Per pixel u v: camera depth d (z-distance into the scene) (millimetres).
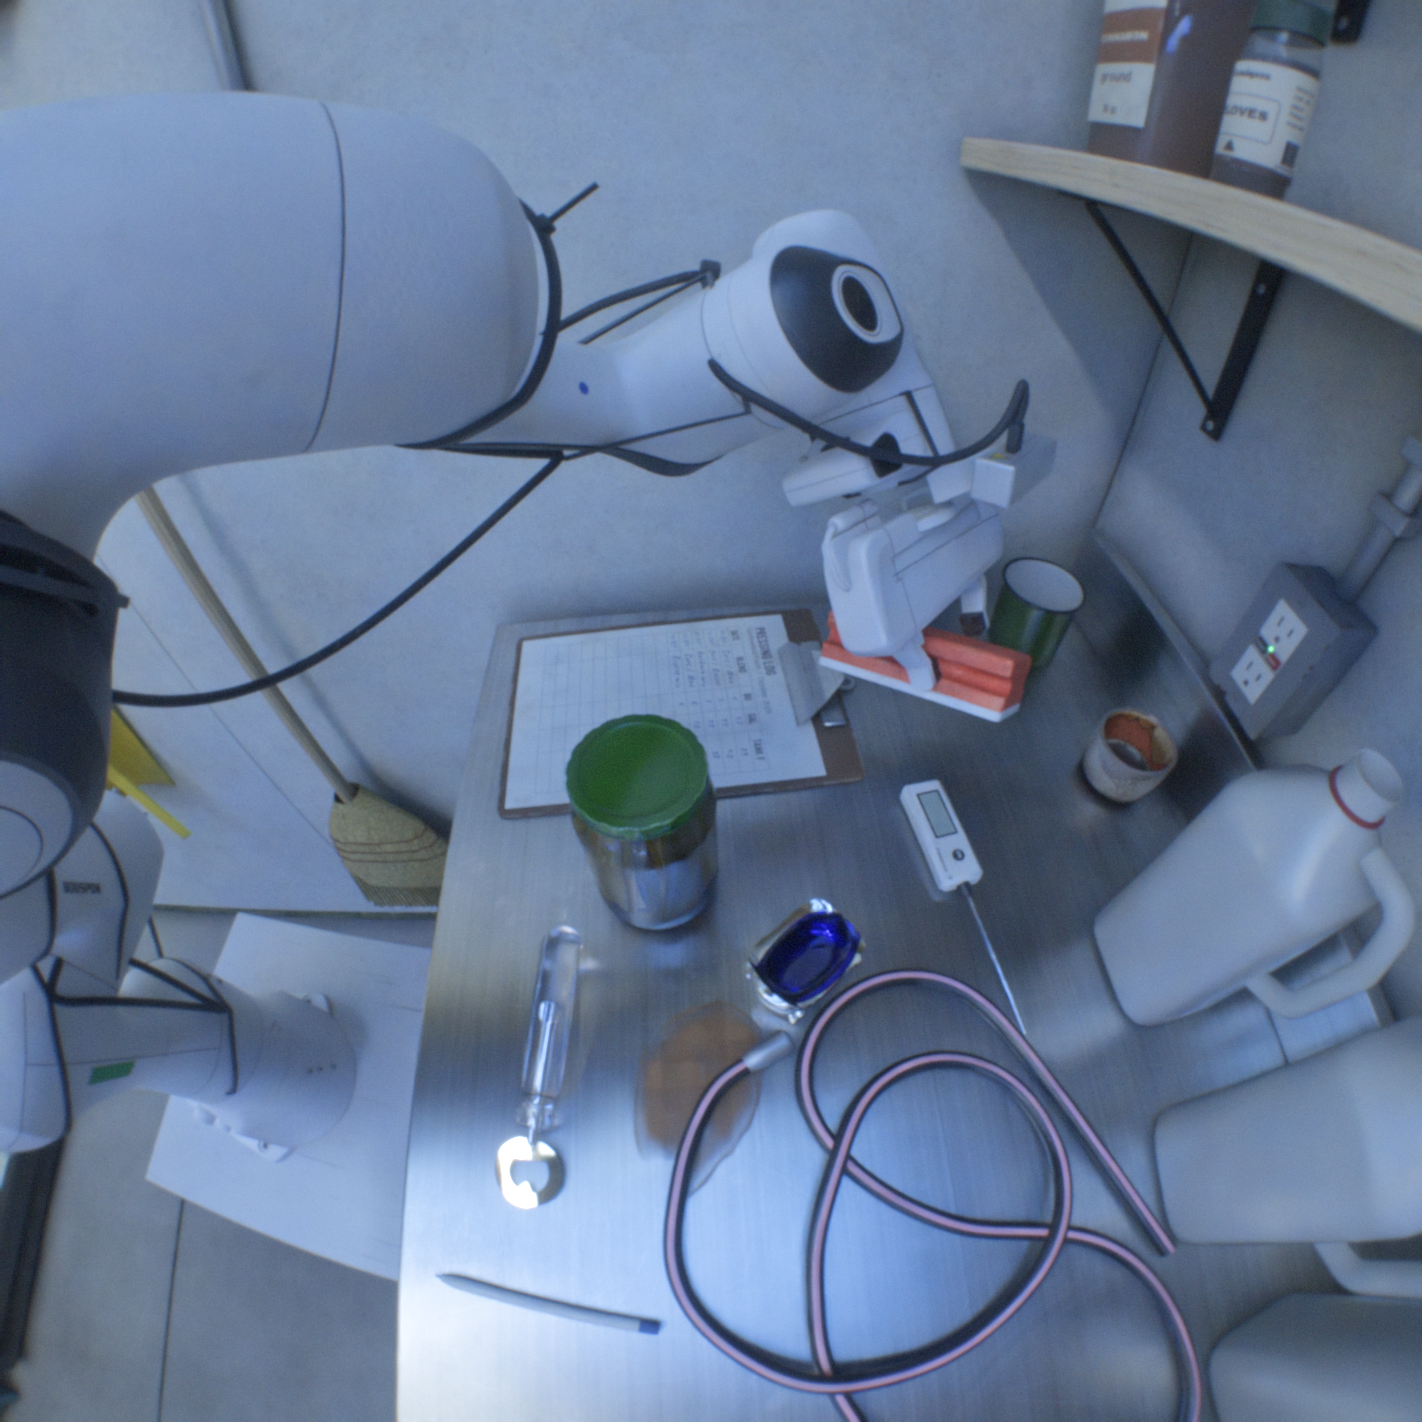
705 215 409
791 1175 347
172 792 954
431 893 1108
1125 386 514
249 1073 415
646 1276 309
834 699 585
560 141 355
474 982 434
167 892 1286
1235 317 375
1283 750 406
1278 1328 229
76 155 66
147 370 100
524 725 585
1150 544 557
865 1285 299
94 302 82
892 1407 248
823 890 475
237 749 869
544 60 306
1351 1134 271
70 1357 651
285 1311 825
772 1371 257
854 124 352
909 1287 296
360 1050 564
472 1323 285
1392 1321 190
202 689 764
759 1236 323
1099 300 450
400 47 280
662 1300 299
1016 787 526
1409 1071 245
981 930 436
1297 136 173
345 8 249
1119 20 224
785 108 344
